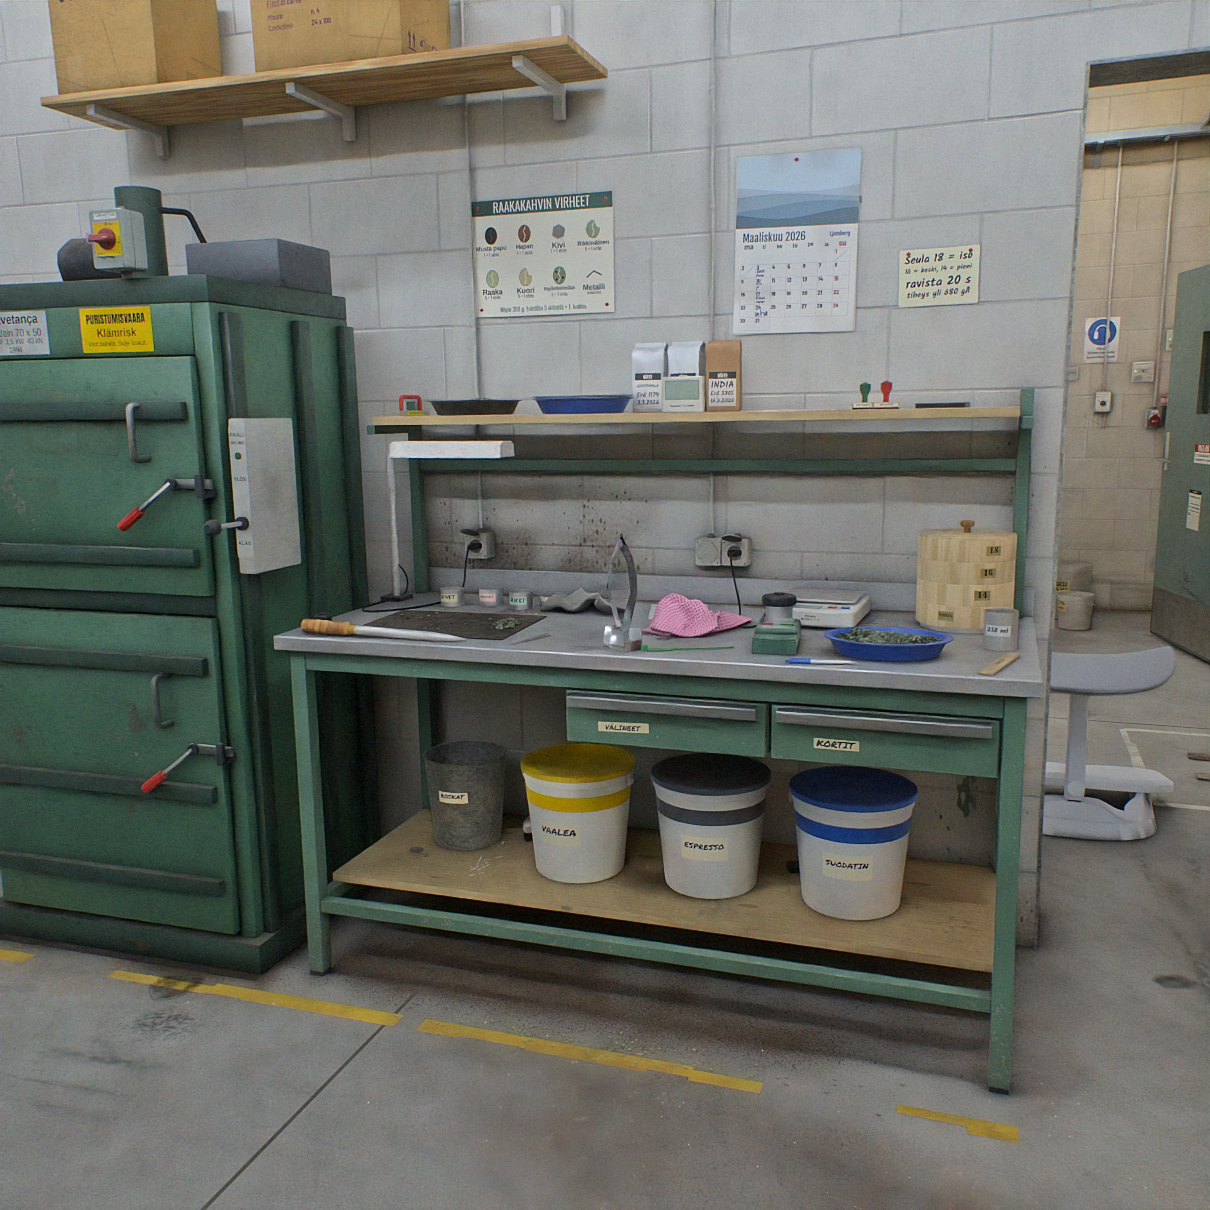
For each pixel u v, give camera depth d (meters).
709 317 2.876
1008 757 2.165
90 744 2.859
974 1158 2.095
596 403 2.755
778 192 2.766
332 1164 2.103
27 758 2.934
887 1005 2.620
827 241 2.748
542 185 2.958
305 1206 1.996
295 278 2.898
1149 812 3.659
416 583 3.215
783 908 2.624
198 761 2.758
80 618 2.799
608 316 2.961
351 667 2.613
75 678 2.837
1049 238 2.596
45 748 2.909
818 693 2.266
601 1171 2.069
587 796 2.714
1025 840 2.846
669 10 2.781
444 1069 2.392
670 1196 2.002
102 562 2.720
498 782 3.006
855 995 2.665
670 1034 2.509
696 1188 2.021
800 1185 2.026
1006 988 2.243
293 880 2.970
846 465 2.776
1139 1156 2.101
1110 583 7.501
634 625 2.693
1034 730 2.793
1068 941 2.923
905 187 2.676
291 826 2.950
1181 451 6.285
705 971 2.785
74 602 2.832
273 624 2.836
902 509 2.803
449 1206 1.987
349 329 3.063
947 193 2.649
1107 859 3.440
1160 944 2.905
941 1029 2.519
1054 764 4.002
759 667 2.267
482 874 2.840
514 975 2.779
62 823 2.934
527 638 2.530
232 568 2.674
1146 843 3.562
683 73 2.795
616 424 3.004
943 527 2.779
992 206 2.623
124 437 2.663
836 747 2.275
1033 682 2.102
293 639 2.618
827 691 2.259
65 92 3.042
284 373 2.836
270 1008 2.650
